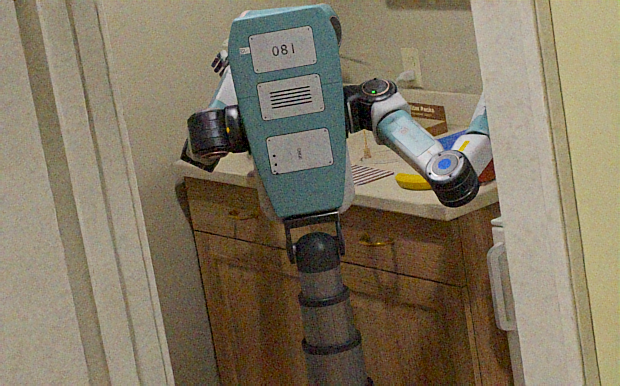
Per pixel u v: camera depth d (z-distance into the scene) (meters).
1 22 2.108
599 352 1.483
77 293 2.248
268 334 5.102
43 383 2.184
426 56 5.142
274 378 5.139
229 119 4.155
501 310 4.309
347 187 4.178
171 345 5.344
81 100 2.215
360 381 4.248
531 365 1.530
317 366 4.230
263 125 4.114
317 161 4.129
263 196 4.184
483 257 4.379
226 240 5.146
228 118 4.157
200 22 5.307
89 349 2.265
